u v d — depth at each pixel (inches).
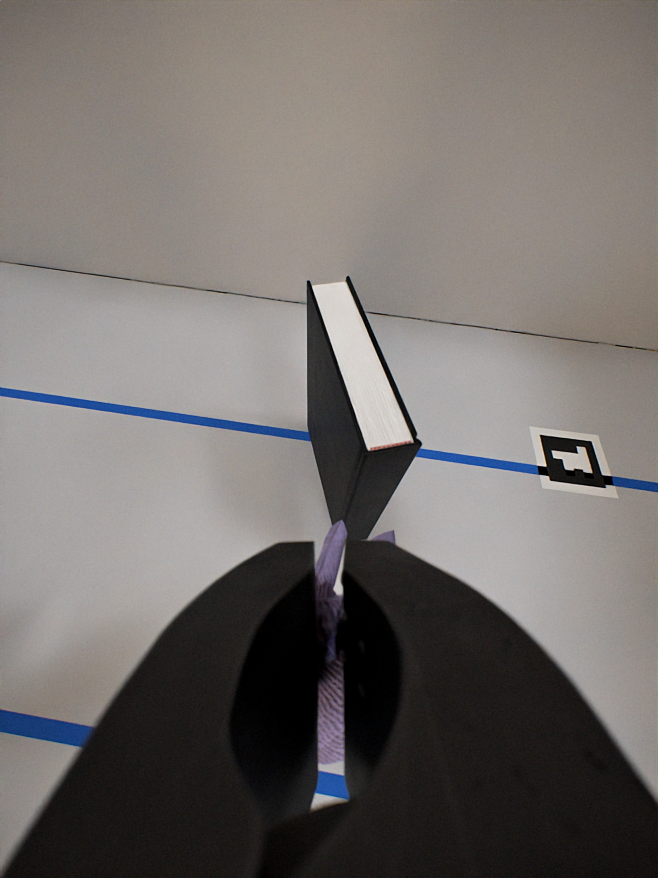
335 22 12.21
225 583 3.00
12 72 14.76
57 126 16.18
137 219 19.39
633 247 16.85
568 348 21.38
